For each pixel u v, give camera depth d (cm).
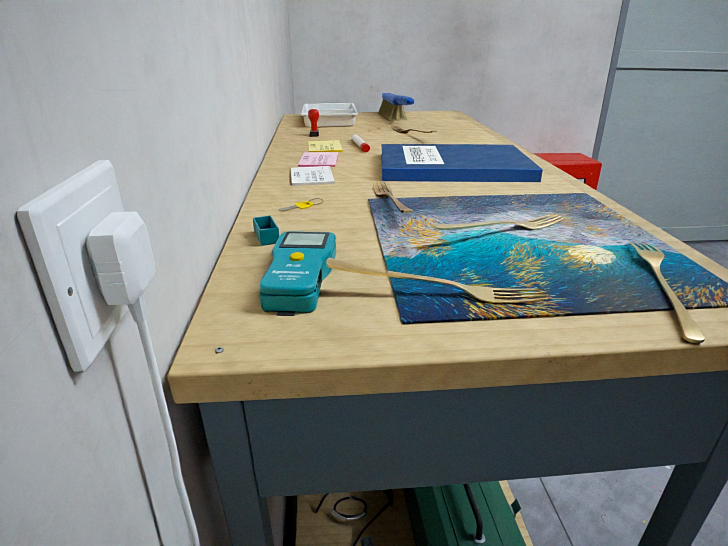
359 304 43.6
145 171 33.7
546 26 197.7
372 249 54.4
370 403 39.0
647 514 116.3
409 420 40.2
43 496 20.1
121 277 23.4
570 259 51.0
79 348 22.4
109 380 26.9
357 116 139.2
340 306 43.3
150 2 35.4
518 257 51.5
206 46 52.6
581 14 196.4
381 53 198.4
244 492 42.7
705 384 41.0
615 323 40.3
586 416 41.6
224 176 60.0
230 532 45.2
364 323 40.7
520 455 43.3
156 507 32.8
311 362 36.0
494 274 48.0
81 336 22.4
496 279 47.1
